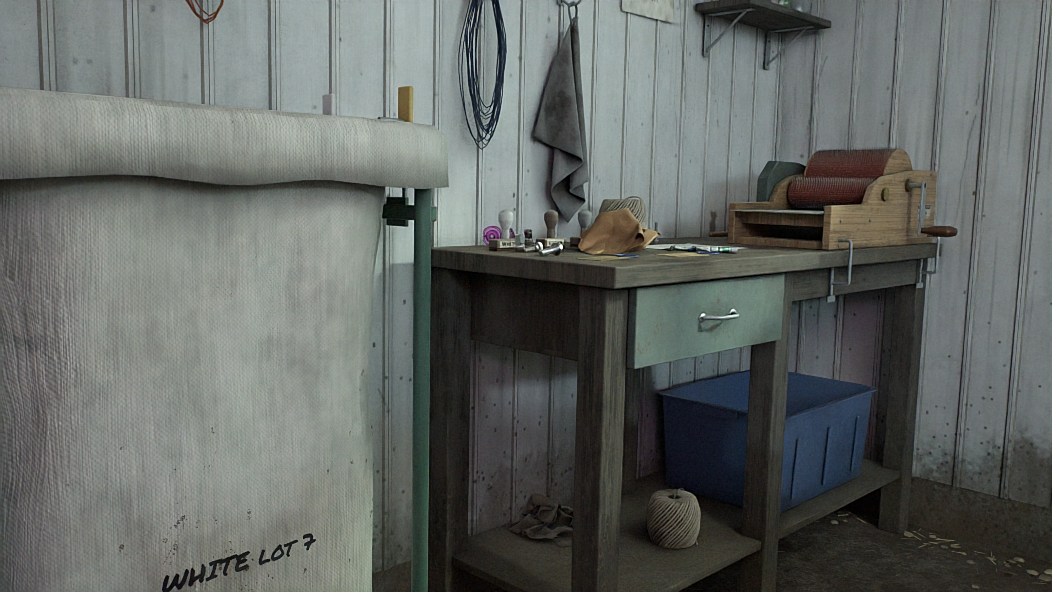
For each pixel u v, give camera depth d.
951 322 2.419
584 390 1.502
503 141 1.945
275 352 1.022
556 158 2.015
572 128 1.993
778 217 2.077
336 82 1.630
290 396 1.034
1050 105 2.217
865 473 2.410
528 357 2.068
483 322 1.759
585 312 1.489
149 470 0.922
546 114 2.003
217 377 0.965
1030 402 2.294
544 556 1.817
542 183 2.044
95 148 0.816
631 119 2.248
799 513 2.096
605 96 2.169
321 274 1.044
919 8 2.423
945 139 2.398
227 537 0.984
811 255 1.874
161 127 0.857
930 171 2.325
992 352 2.351
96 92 1.345
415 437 1.171
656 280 1.498
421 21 1.758
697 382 2.378
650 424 2.434
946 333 2.430
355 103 1.669
